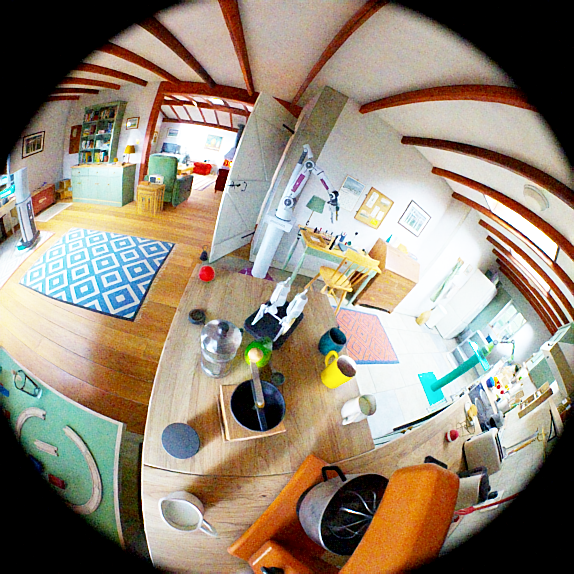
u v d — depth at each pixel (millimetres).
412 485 107
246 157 1503
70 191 1654
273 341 576
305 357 596
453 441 446
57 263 998
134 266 1590
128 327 1145
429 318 3317
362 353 2005
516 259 1489
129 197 2402
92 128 1118
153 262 1759
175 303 1539
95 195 1914
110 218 1947
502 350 2416
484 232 2034
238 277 767
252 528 149
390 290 2571
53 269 928
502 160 451
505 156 412
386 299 2707
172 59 606
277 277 2483
